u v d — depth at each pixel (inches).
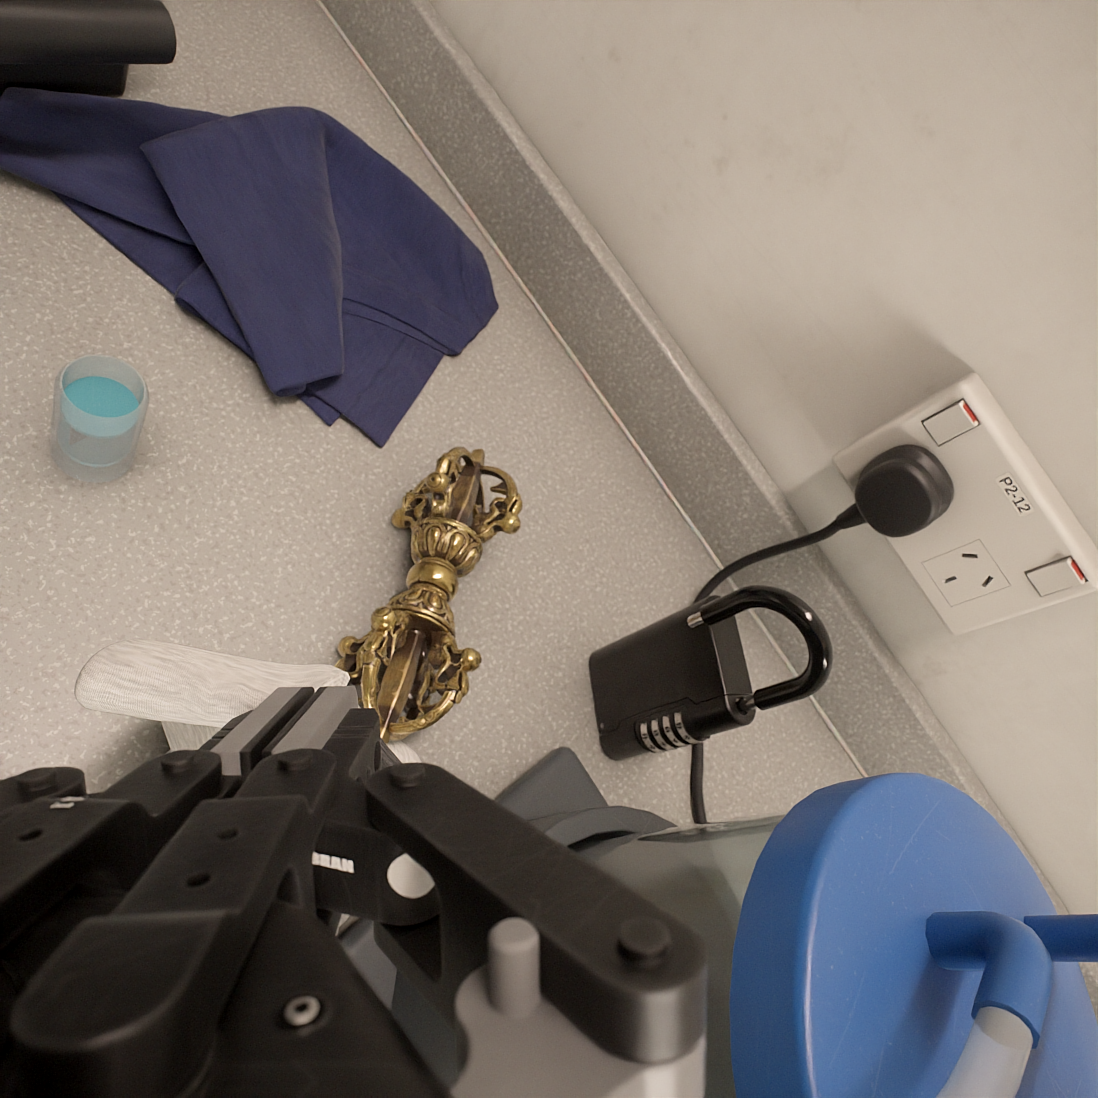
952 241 13.23
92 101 13.02
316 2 18.86
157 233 13.44
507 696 13.82
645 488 18.40
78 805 3.46
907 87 12.63
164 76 15.12
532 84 17.03
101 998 2.08
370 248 15.96
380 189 16.41
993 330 13.43
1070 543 12.96
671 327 17.55
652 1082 2.53
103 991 2.11
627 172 16.54
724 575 17.05
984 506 13.58
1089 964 17.01
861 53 12.83
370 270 15.69
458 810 3.81
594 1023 2.61
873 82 12.91
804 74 13.53
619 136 16.29
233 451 12.70
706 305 16.76
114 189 12.90
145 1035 2.00
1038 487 13.00
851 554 17.16
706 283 16.53
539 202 17.48
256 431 13.10
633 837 10.97
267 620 11.88
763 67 13.90
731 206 15.44
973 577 14.27
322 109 17.39
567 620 15.34
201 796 4.19
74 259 12.44
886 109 12.97
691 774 15.55
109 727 10.05
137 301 12.79
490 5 16.80
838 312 15.03
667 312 17.45
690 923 11.58
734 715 11.95
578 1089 2.44
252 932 2.77
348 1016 2.45
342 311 14.92
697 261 16.44
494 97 17.42
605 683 14.59
